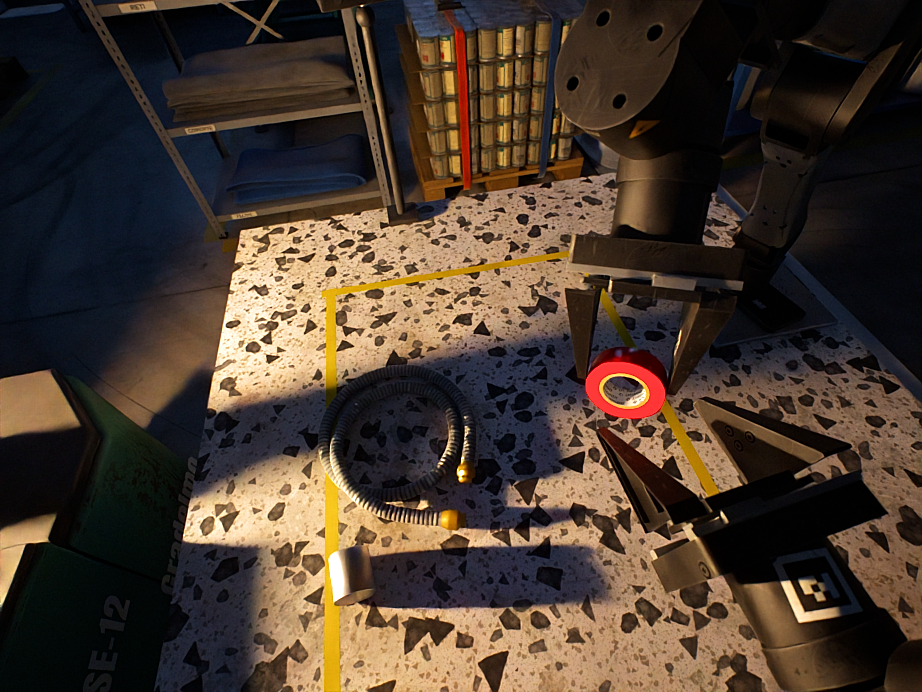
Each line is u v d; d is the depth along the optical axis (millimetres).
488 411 630
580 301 290
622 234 281
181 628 481
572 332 316
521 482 564
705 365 662
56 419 621
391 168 834
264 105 1833
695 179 257
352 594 483
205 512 559
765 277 685
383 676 447
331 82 1834
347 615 482
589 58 213
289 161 2308
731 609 469
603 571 497
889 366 650
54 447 593
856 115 388
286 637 472
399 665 452
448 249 854
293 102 1838
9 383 665
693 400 626
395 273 819
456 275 808
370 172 2244
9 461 584
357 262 843
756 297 713
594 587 488
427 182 2123
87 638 532
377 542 527
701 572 221
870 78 369
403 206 901
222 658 463
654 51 194
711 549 215
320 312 766
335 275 823
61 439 601
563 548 514
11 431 613
